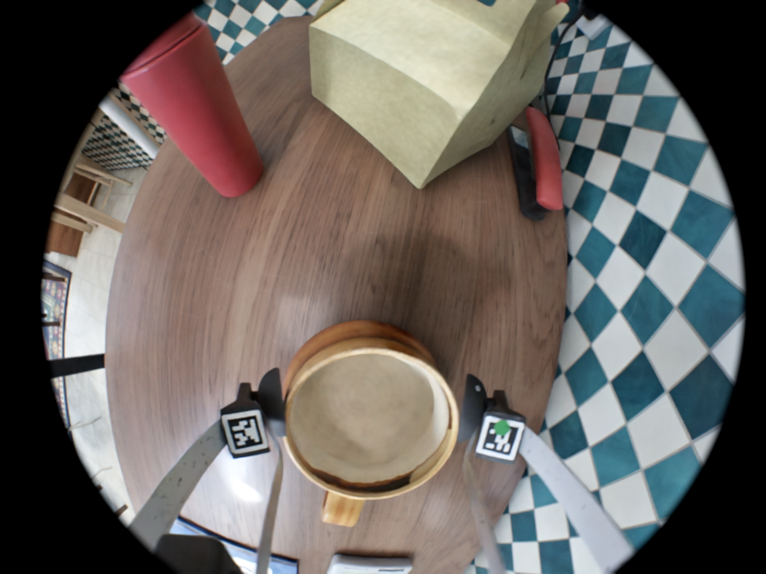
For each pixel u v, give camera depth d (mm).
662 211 107
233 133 111
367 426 180
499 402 101
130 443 122
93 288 603
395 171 207
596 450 139
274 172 186
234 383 168
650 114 89
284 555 148
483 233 219
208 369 163
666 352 99
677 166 79
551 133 186
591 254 212
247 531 145
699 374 62
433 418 152
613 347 163
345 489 108
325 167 196
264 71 188
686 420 61
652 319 121
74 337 518
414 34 92
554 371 227
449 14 77
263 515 154
